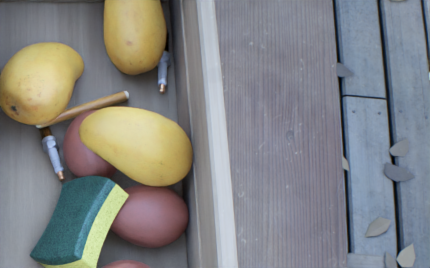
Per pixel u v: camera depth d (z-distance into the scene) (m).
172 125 0.965
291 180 1.091
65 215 0.997
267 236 1.070
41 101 1.001
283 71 1.136
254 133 1.109
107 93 1.086
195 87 0.970
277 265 1.059
